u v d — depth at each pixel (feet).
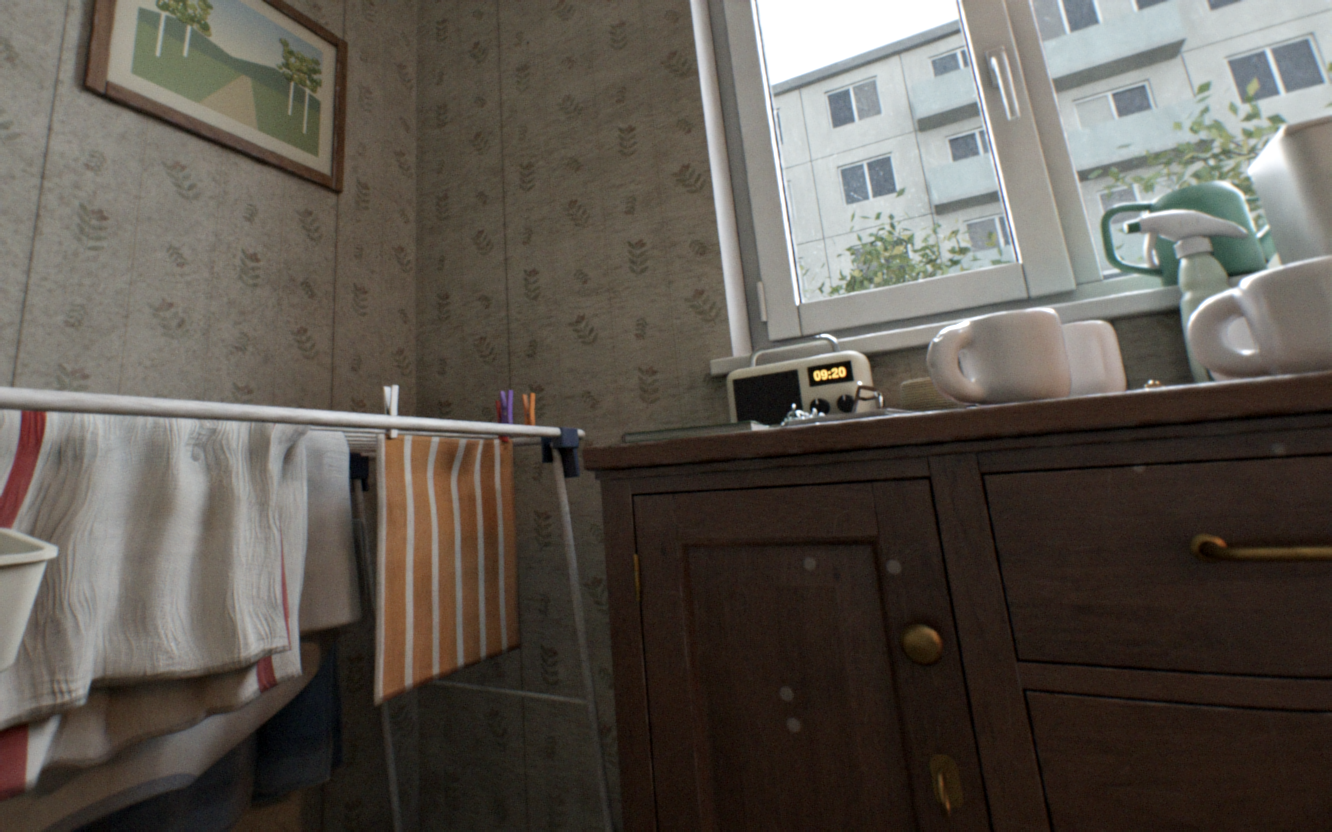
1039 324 1.964
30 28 3.244
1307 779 1.421
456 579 3.084
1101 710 1.628
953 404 2.838
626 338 4.213
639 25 4.583
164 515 1.960
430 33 5.777
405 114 5.565
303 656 2.814
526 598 4.274
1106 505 1.691
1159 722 1.570
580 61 4.809
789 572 2.085
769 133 4.284
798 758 1.970
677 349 4.013
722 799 2.079
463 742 4.340
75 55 3.400
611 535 2.416
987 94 3.636
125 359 3.356
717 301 3.929
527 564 4.314
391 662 2.678
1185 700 1.551
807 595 2.036
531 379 4.551
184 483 2.024
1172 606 1.593
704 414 3.852
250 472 2.235
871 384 3.174
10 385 2.930
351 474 4.132
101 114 3.460
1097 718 1.630
